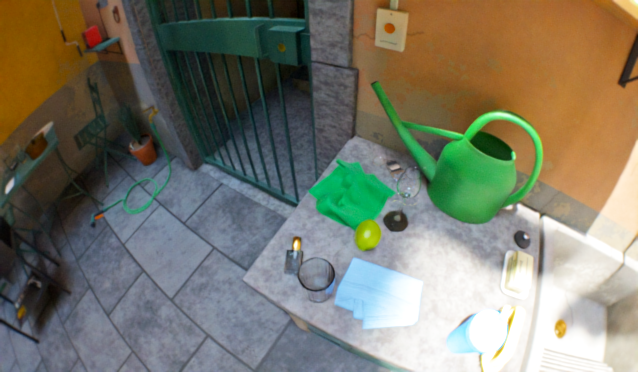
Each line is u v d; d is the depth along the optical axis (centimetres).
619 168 36.2
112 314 108.0
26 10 72.1
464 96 55.5
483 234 57.8
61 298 105.8
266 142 205.6
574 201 51.5
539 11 31.4
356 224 60.1
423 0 44.7
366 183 67.3
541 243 55.5
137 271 129.7
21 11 67.6
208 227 153.5
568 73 35.2
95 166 197.7
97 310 107.4
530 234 56.1
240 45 90.4
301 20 72.6
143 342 100.6
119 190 175.2
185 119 158.7
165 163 194.3
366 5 52.2
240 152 198.8
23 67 95.9
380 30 53.4
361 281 50.9
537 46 36.7
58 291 108.7
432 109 63.1
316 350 106.3
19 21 70.8
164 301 119.0
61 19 111.8
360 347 42.9
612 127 33.2
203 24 90.8
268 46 84.7
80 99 168.8
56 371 68.0
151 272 130.5
